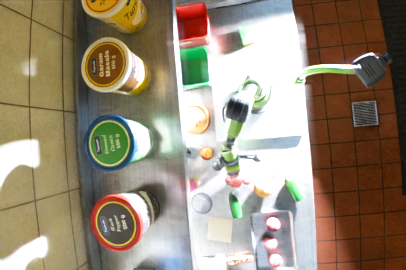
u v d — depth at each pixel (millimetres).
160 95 613
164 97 610
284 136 1143
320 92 1960
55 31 562
